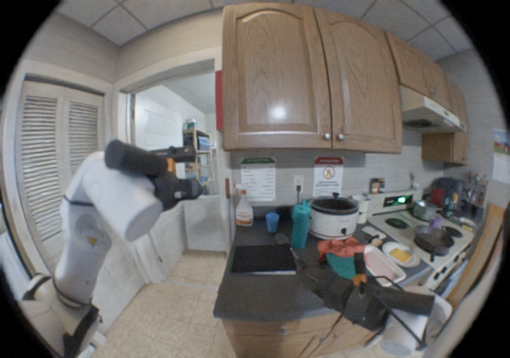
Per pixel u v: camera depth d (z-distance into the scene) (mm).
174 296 1045
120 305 714
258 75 443
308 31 377
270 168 834
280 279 423
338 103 444
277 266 459
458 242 239
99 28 329
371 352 363
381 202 761
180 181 271
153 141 1243
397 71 371
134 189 125
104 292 620
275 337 350
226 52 424
